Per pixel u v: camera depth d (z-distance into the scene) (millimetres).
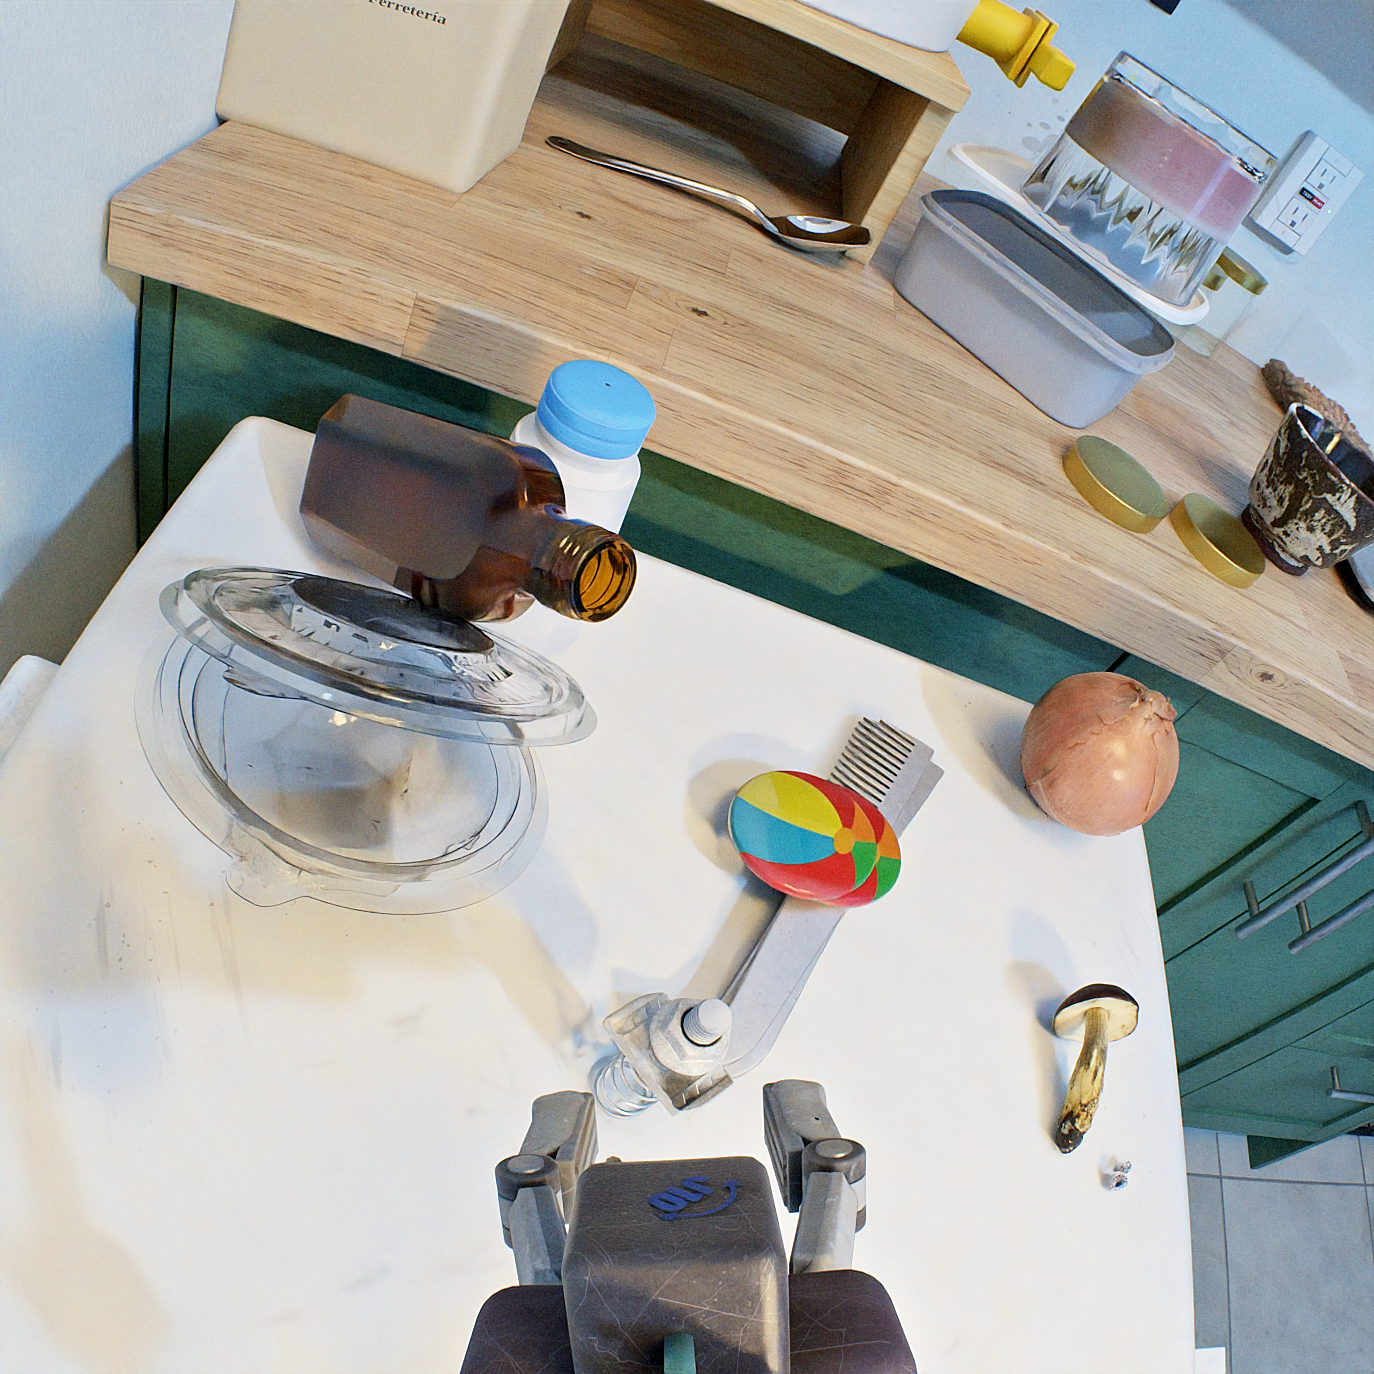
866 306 576
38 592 490
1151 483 550
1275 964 859
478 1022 289
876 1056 333
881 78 716
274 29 420
